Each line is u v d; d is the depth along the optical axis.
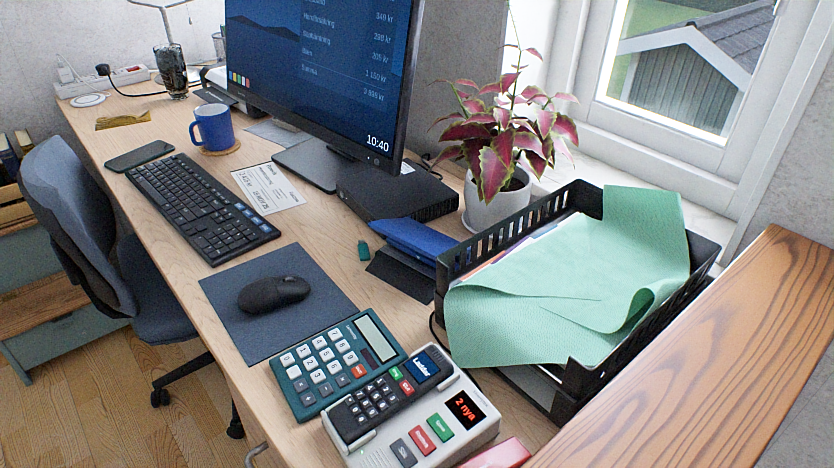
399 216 0.915
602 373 0.576
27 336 1.435
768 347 0.509
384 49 0.811
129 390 1.504
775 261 0.623
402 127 0.839
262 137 1.259
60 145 1.122
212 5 1.693
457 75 1.075
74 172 1.162
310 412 0.618
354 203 0.973
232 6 1.076
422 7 0.752
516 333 0.638
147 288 1.194
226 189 1.035
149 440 1.374
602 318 0.655
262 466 0.860
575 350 0.615
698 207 0.913
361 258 0.870
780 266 0.616
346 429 0.569
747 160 0.854
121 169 1.105
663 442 0.423
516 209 0.881
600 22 0.965
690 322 0.537
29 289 1.525
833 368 0.703
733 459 0.411
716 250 0.721
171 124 1.319
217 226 0.930
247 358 0.698
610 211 0.834
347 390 0.637
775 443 0.820
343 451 0.559
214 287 0.813
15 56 1.403
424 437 0.569
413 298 0.804
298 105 1.011
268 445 0.679
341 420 0.578
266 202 1.021
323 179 1.073
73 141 1.610
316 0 0.889
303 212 0.995
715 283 0.589
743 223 0.725
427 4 1.061
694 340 0.517
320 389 0.637
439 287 0.707
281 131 1.289
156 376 1.548
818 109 0.603
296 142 1.238
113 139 1.246
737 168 0.872
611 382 0.474
